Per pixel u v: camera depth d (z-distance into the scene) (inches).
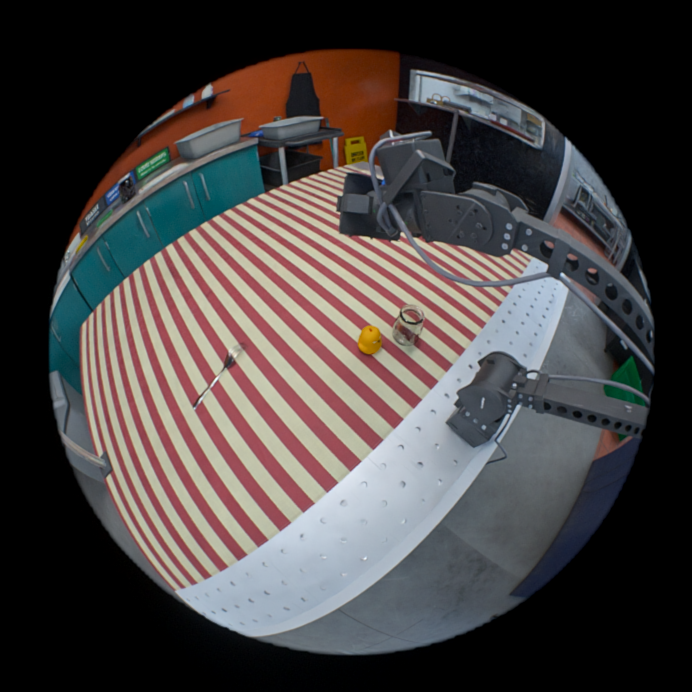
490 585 28.51
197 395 20.22
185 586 10.45
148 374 21.02
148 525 13.30
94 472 26.74
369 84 57.30
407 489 16.89
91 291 31.05
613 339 50.16
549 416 47.25
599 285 5.91
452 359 22.48
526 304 26.55
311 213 34.89
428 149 8.07
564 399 10.46
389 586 31.31
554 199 41.83
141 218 31.99
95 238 24.92
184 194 37.39
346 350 22.80
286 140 38.38
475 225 8.10
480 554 33.30
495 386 13.23
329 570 13.61
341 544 14.75
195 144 31.54
